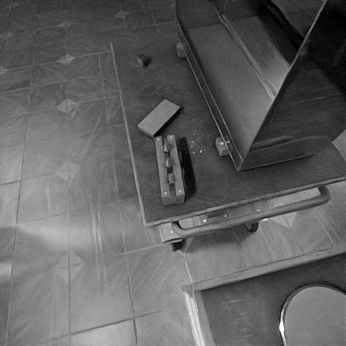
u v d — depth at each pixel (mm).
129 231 1167
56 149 1446
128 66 778
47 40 2048
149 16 2160
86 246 1141
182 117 654
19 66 1882
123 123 1526
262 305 307
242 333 293
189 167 572
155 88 718
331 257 332
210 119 645
